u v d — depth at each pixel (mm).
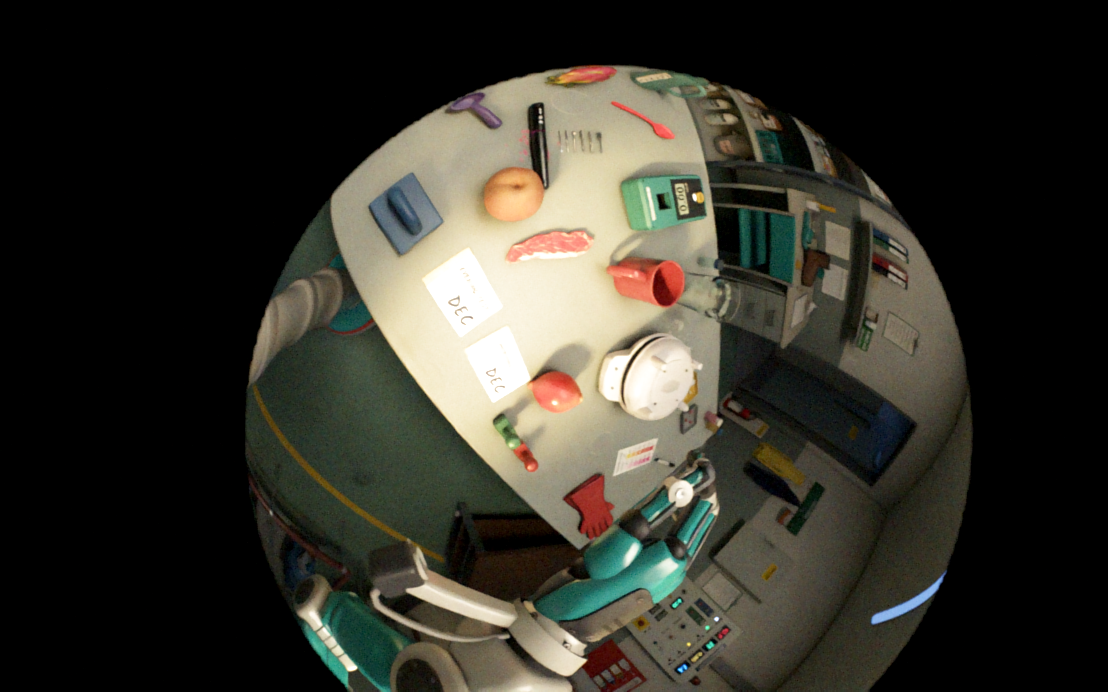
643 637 1685
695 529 110
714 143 953
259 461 397
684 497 107
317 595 87
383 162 94
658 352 487
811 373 3020
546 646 82
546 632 87
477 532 1389
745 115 512
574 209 319
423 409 1112
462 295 304
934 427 918
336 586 745
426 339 304
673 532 108
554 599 96
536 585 1768
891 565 1028
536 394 428
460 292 300
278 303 87
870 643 602
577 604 92
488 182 199
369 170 85
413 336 289
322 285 245
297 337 213
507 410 450
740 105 430
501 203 215
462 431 414
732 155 993
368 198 128
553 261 355
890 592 801
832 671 745
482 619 79
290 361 499
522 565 1516
